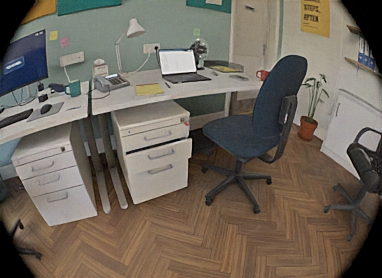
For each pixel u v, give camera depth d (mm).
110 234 996
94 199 1173
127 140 963
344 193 1126
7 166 1159
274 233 1023
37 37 760
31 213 960
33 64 833
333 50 1603
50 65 1130
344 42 1395
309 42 1907
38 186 763
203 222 1135
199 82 1204
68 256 781
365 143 1251
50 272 634
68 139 796
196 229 1087
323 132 2092
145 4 1311
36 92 1147
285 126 881
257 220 1131
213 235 1047
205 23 1678
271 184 1434
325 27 1558
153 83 1162
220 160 1720
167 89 1037
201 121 2232
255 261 865
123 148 971
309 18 1722
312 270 717
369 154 878
